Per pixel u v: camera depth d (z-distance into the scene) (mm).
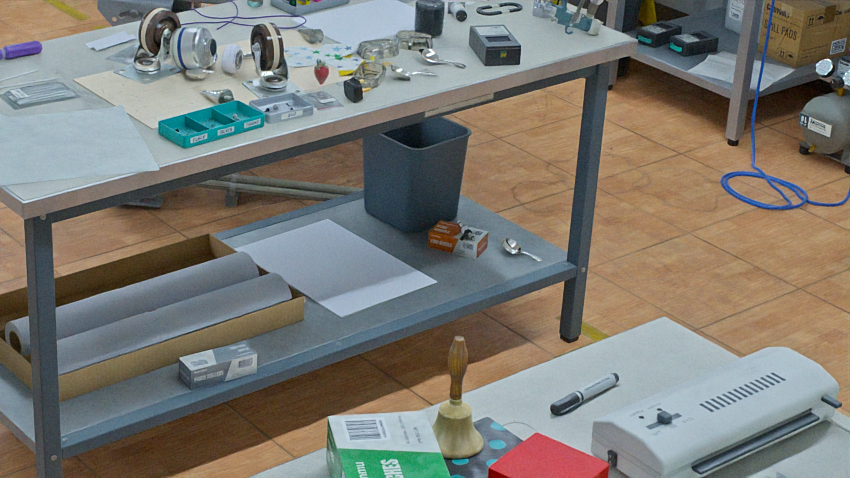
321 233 4502
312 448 4040
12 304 4081
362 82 3758
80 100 3716
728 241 5035
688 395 2402
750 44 5475
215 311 3970
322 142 3729
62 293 4156
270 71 3882
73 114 3645
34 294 3435
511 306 4661
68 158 3452
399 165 4453
